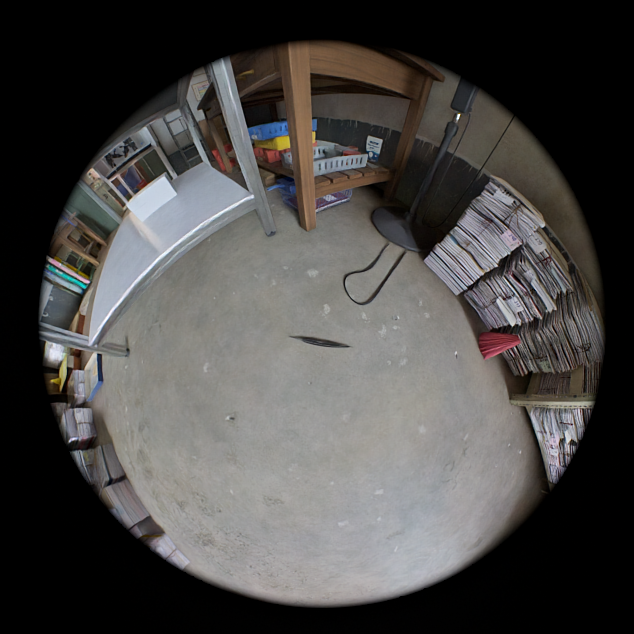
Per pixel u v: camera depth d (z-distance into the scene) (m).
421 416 0.414
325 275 0.585
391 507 0.303
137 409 0.390
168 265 0.410
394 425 0.410
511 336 0.345
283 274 0.589
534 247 0.206
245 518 0.282
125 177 0.844
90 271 0.820
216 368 0.471
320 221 0.699
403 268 0.601
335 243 0.643
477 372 0.449
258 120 0.779
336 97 0.434
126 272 0.355
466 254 0.421
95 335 0.269
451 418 0.401
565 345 0.177
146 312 0.550
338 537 0.262
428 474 0.338
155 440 0.355
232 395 0.443
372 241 0.651
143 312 0.551
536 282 0.232
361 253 0.624
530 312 0.285
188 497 0.284
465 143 0.276
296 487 0.344
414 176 0.605
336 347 0.495
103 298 0.321
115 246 0.462
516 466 0.263
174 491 0.283
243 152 0.288
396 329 0.513
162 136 0.720
